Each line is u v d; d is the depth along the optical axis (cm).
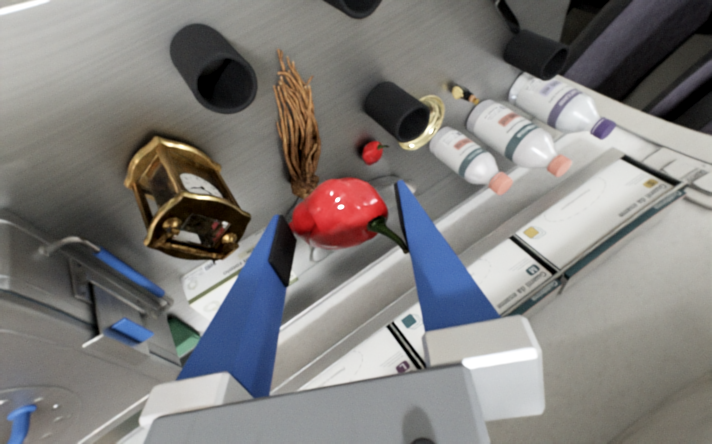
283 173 56.2
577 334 59.9
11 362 36.3
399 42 52.5
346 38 47.7
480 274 61.2
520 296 57.8
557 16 67.1
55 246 40.3
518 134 64.7
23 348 35.9
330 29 45.8
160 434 9.0
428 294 11.4
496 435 54.8
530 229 63.7
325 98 51.7
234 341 12.6
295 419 8.1
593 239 60.4
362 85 53.7
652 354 56.5
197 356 12.6
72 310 38.7
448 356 9.3
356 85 53.1
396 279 72.0
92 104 37.7
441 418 7.2
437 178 80.0
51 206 41.8
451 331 9.8
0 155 36.8
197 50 34.1
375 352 57.9
